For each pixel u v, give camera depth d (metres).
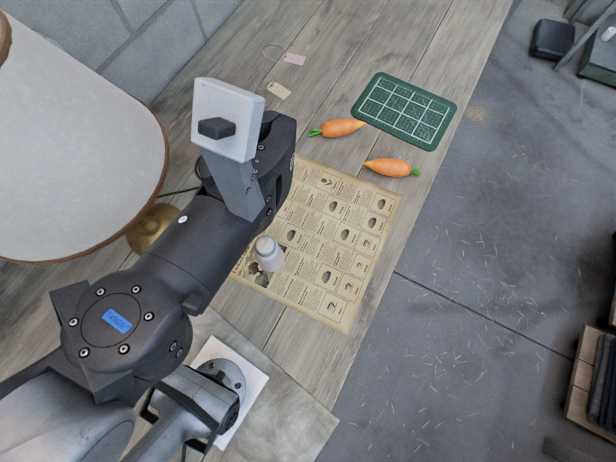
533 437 1.260
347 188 0.696
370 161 0.681
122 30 0.638
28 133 0.273
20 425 0.156
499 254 1.533
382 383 1.329
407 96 0.786
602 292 1.468
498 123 1.815
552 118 1.828
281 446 0.520
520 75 1.946
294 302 0.607
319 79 0.809
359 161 0.721
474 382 1.331
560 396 1.313
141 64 0.713
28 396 0.167
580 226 1.587
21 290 0.614
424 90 0.793
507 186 1.668
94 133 0.321
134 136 0.370
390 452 1.241
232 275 0.625
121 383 0.181
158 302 0.195
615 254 1.534
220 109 0.158
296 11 0.900
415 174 0.700
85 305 0.188
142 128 0.387
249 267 0.631
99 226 0.358
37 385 0.173
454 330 1.406
